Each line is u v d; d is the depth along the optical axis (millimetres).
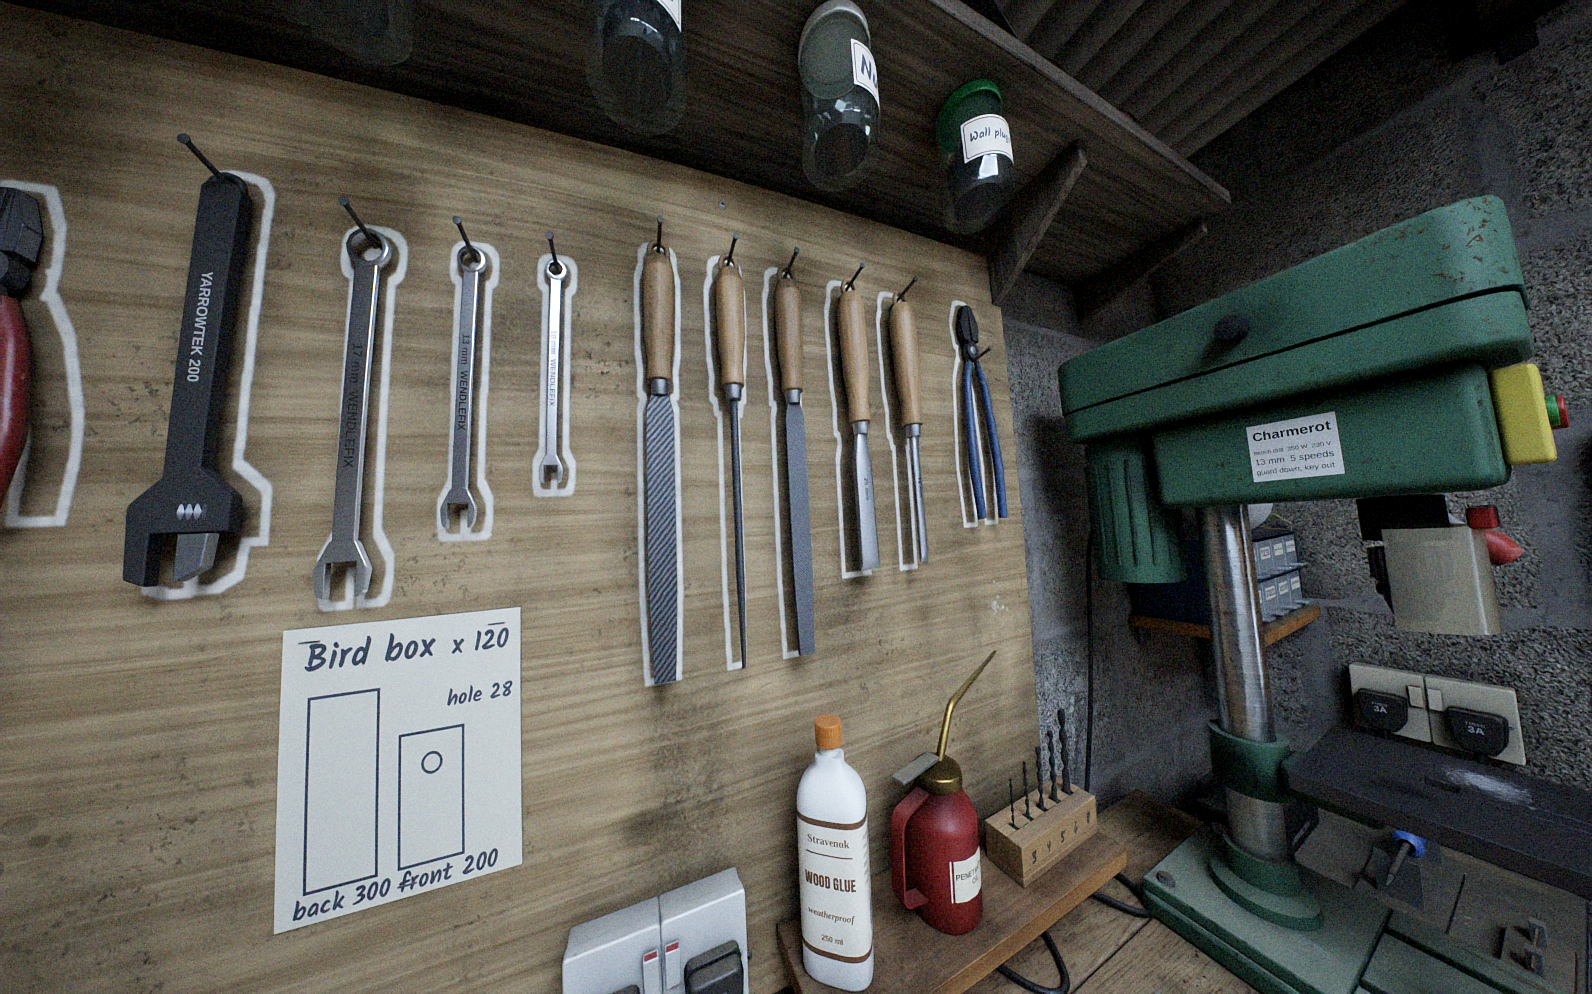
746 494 379
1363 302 302
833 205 515
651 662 332
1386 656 579
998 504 487
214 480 225
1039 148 443
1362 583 602
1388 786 306
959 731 452
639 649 329
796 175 466
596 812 304
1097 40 587
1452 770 315
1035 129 420
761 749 360
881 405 453
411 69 324
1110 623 680
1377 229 582
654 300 330
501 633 291
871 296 464
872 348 456
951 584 468
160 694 219
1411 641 557
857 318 406
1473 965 309
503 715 286
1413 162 547
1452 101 513
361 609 261
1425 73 533
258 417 249
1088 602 602
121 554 218
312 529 255
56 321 214
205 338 230
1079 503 678
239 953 220
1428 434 286
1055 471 657
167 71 244
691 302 377
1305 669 661
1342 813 339
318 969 233
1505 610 484
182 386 224
